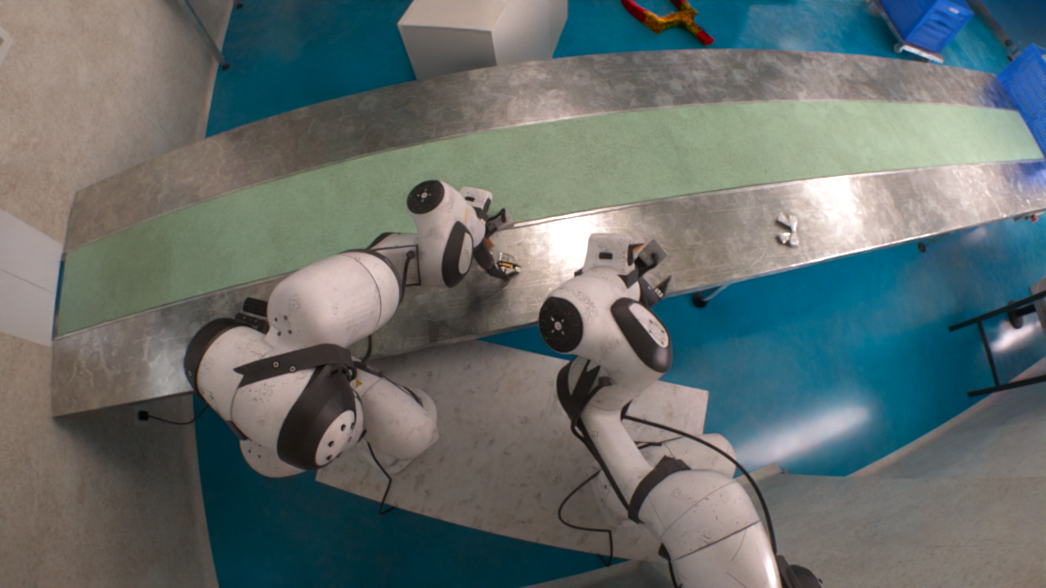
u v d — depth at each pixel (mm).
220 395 411
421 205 718
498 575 1571
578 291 557
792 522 1029
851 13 2625
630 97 1269
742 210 1163
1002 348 1841
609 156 1200
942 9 1997
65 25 1051
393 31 2361
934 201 1209
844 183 1207
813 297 1911
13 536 695
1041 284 1691
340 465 1058
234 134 1228
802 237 1145
